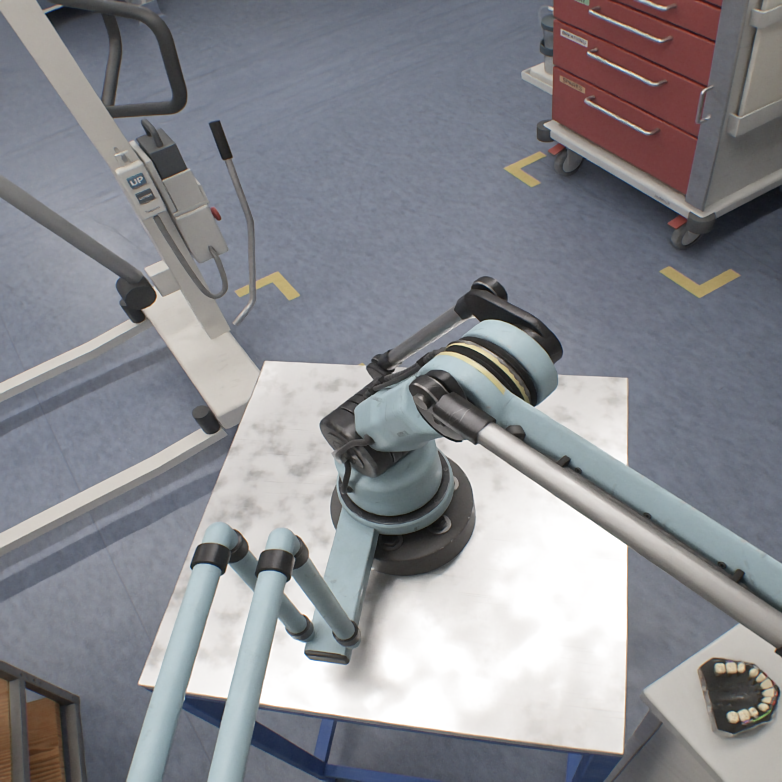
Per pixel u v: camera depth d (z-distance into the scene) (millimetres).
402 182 2728
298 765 1270
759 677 674
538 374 446
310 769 1310
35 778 1498
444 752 1502
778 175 2189
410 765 1494
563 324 2191
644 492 396
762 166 2142
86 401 2238
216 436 1933
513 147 2776
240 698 414
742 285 2199
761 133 2019
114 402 2221
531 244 2428
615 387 950
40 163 3148
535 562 815
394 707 738
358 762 1510
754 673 676
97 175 3022
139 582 1832
